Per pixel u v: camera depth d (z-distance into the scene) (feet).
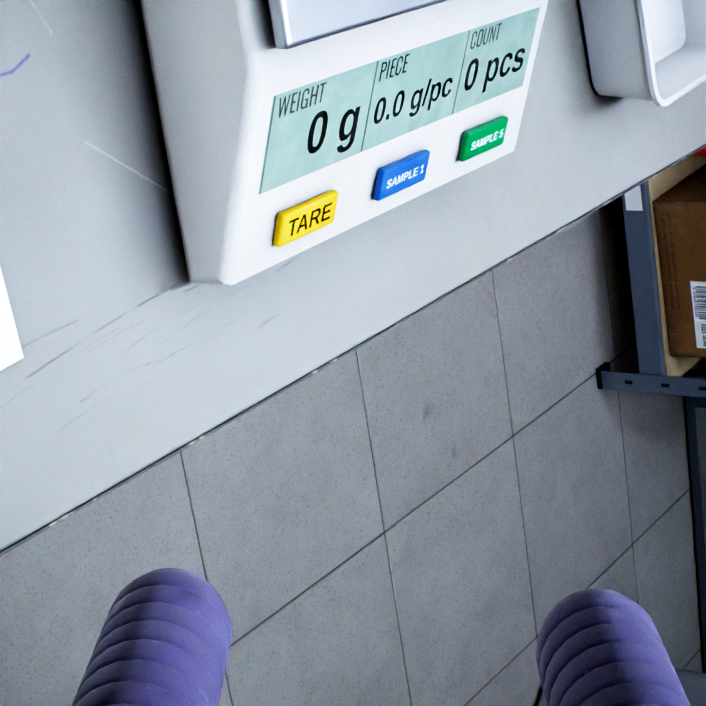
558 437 9.471
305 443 7.464
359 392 7.790
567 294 9.447
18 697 6.064
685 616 11.226
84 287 2.357
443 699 8.614
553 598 9.563
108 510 6.422
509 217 3.344
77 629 6.313
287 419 7.342
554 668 0.647
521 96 3.041
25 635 6.081
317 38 2.290
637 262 9.387
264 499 7.241
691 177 9.620
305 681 7.581
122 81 2.391
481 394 8.719
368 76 2.527
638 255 9.367
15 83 2.216
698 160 9.786
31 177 2.255
